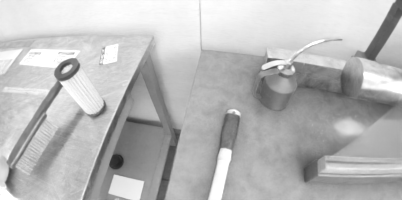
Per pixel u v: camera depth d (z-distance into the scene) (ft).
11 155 1.066
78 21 2.127
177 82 2.849
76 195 1.119
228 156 1.221
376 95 0.838
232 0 1.686
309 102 1.544
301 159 1.267
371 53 1.238
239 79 1.707
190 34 2.105
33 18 2.117
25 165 1.151
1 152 1.271
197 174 1.247
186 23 1.991
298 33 1.821
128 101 2.110
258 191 1.163
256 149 1.332
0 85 1.791
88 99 1.329
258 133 1.403
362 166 0.913
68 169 1.225
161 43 2.278
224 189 1.183
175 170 1.266
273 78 1.341
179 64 2.531
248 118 1.479
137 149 3.554
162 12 1.915
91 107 1.401
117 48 1.973
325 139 1.340
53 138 1.372
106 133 1.403
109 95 1.610
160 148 3.561
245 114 1.501
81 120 1.470
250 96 1.598
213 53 1.912
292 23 1.745
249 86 1.659
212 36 2.079
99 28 2.195
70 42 2.135
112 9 1.944
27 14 2.056
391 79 0.786
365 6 1.355
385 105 1.486
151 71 2.338
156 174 3.276
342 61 1.420
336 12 1.513
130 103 2.164
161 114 3.114
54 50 2.062
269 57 1.444
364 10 1.390
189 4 1.796
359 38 1.648
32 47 2.185
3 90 1.729
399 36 1.433
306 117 1.461
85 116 1.491
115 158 3.328
